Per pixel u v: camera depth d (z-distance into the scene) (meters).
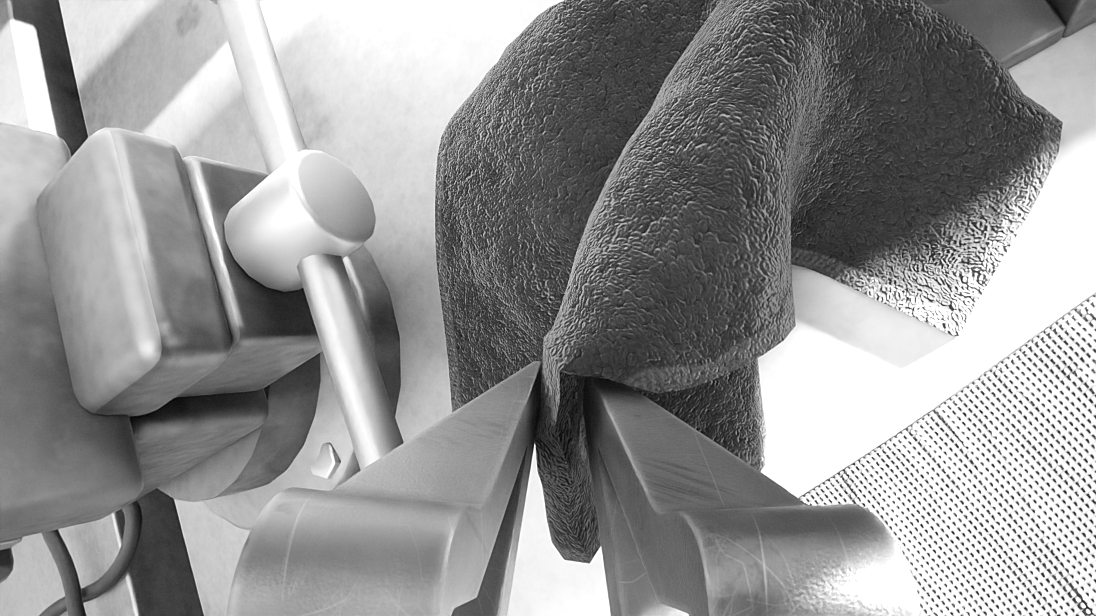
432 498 0.080
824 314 0.165
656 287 0.119
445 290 0.204
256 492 0.238
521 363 0.196
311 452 0.225
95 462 0.146
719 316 0.120
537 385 0.128
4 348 0.141
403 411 0.231
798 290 0.168
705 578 0.061
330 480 0.226
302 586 0.060
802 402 0.167
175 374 0.144
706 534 0.064
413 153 0.231
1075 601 0.138
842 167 0.152
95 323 0.144
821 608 0.060
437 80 0.227
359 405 0.149
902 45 0.136
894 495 0.155
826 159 0.151
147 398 0.152
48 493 0.136
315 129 0.255
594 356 0.116
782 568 0.061
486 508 0.081
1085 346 0.138
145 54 0.315
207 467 0.219
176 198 0.155
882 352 0.159
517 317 0.190
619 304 0.118
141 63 0.316
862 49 0.136
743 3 0.133
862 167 0.151
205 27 0.292
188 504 0.289
